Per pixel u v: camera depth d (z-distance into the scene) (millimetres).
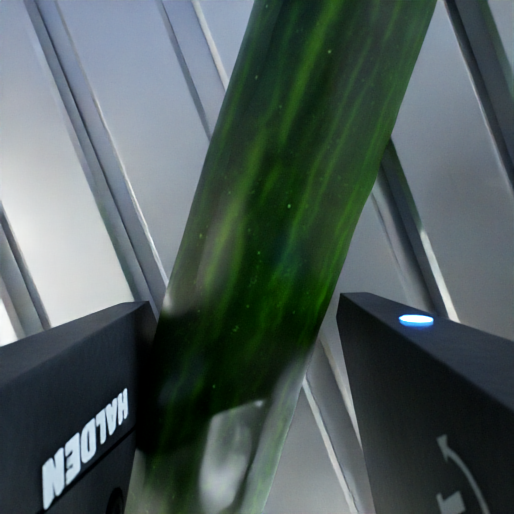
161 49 109
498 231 109
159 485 76
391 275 110
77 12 109
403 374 53
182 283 78
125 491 73
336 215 78
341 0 69
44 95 111
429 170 109
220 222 75
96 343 63
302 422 113
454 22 118
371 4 71
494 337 51
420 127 108
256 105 72
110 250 112
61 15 110
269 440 85
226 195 74
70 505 53
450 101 107
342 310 92
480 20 109
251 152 72
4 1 110
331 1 69
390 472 61
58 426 50
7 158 112
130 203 123
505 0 106
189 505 76
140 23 109
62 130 111
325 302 85
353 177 78
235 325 74
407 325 59
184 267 79
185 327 76
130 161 111
